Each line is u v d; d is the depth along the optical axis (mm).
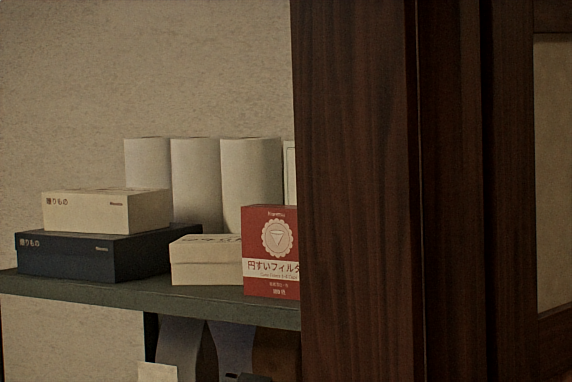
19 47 2874
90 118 2752
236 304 1935
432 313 1236
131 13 2644
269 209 1945
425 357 1246
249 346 2528
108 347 2786
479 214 1228
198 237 2163
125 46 2664
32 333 2942
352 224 1244
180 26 2562
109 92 2707
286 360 2323
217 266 2085
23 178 2909
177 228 2260
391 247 1218
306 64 1260
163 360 2363
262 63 2438
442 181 1215
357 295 1249
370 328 1243
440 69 1204
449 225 1215
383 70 1204
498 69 1249
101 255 2152
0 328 2348
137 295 2067
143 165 2444
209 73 2525
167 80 2598
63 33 2779
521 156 1291
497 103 1249
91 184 2770
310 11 1251
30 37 2848
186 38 2555
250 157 2285
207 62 2526
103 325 2789
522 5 1283
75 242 2188
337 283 1262
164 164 2449
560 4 1349
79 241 2182
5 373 3018
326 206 1262
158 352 2374
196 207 2372
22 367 2977
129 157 2461
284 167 2230
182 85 2574
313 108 1260
